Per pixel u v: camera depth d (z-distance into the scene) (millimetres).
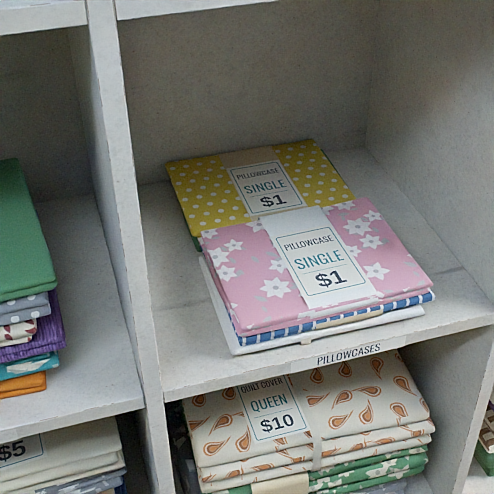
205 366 764
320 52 985
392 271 797
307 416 945
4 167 823
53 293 760
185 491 1079
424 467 1029
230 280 787
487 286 838
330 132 1067
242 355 776
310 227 856
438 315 818
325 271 795
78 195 1008
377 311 782
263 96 1000
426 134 909
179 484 1110
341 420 940
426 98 892
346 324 785
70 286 862
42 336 712
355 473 990
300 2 935
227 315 798
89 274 879
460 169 847
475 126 800
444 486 1054
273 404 960
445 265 883
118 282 819
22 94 901
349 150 1086
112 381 750
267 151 1020
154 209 978
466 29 781
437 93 865
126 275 638
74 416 723
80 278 873
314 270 797
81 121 944
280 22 943
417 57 894
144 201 993
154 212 973
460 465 995
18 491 832
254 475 937
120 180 578
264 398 968
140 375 735
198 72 951
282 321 747
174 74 943
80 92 840
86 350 784
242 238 844
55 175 979
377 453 967
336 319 771
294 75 994
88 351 783
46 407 726
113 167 569
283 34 954
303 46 973
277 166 989
